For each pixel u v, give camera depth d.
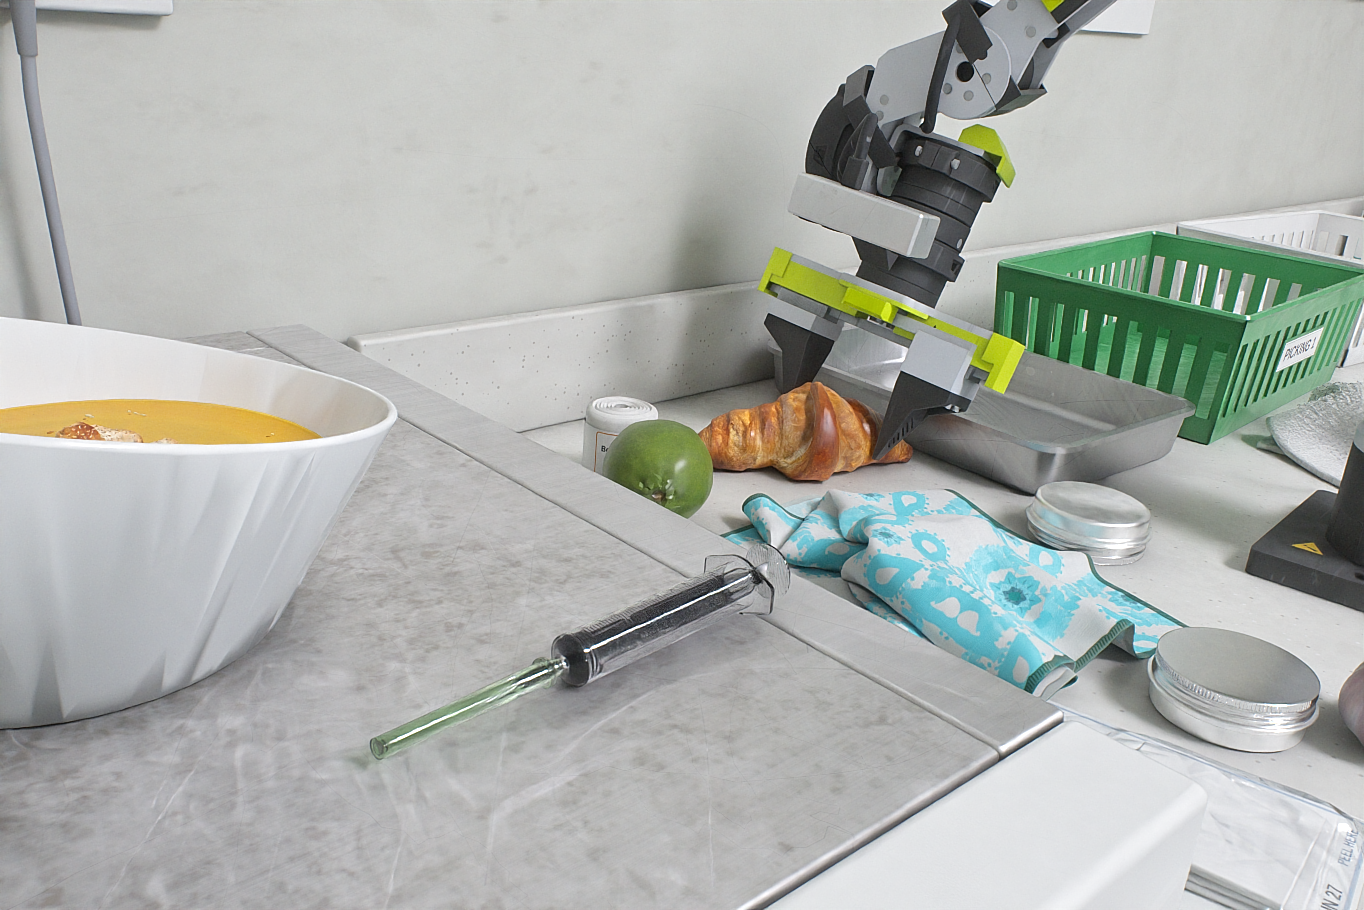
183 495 0.270
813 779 0.320
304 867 0.275
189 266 0.664
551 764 0.318
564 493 0.485
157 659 0.315
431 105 0.732
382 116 0.713
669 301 0.889
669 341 0.901
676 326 0.901
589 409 0.739
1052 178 1.227
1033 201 1.217
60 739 0.312
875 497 0.741
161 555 0.282
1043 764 0.335
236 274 0.683
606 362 0.865
